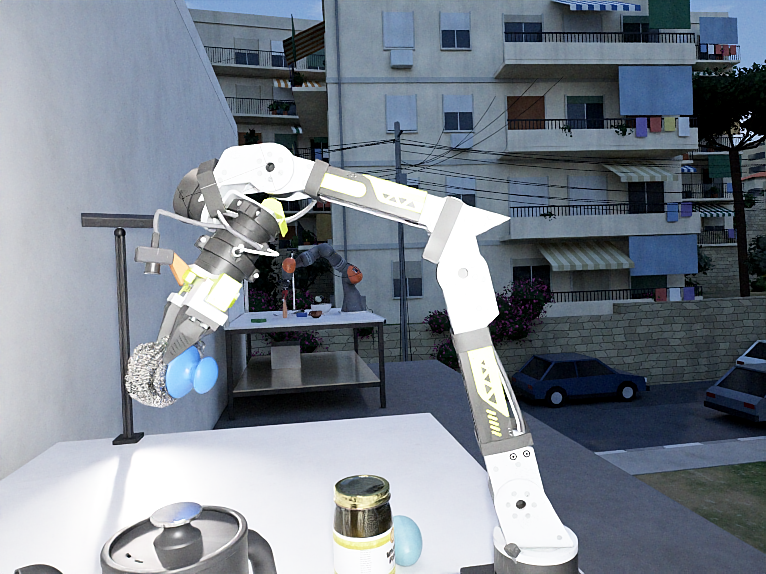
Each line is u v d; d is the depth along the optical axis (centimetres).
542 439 338.3
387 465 109.9
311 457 116.6
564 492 256.6
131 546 41.7
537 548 57.0
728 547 201.4
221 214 58.4
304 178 58.2
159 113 270.9
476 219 56.8
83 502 96.7
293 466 111.4
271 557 51.2
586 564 193.4
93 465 116.6
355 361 535.6
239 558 41.7
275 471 108.8
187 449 125.4
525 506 56.7
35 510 94.0
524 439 56.5
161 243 264.9
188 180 59.3
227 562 40.2
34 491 102.8
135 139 228.5
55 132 152.5
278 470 109.3
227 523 45.1
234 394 413.1
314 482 102.2
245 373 489.3
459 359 57.0
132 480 106.7
